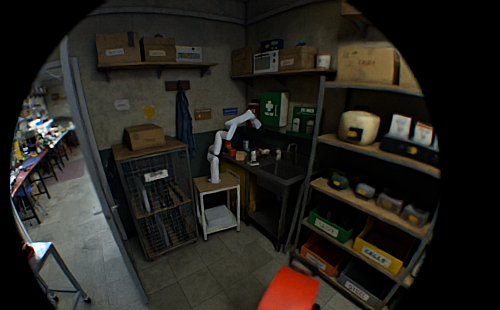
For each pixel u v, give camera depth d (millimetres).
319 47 1555
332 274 1629
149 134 1646
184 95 2029
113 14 1443
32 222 2585
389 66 903
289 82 1943
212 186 2072
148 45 1528
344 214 1603
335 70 1421
